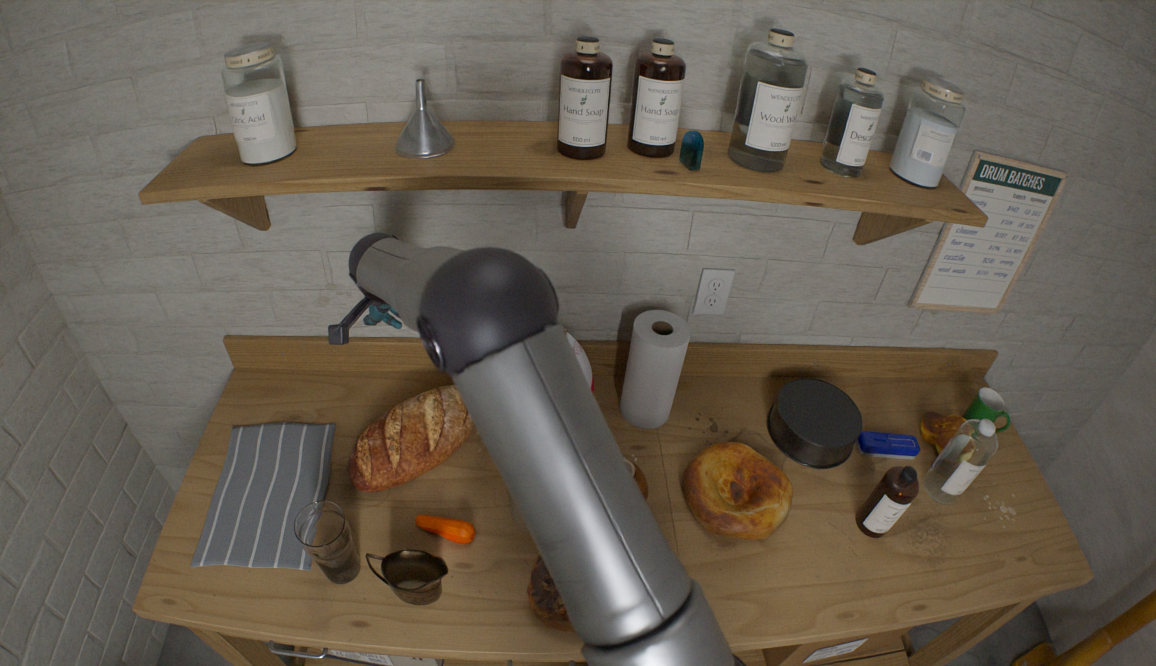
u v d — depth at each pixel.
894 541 0.994
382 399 1.249
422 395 1.165
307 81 0.876
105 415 1.393
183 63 0.834
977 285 1.141
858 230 1.059
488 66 0.873
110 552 1.363
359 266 0.650
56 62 0.789
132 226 1.047
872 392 1.296
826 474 1.119
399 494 1.072
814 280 1.160
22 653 0.952
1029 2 0.716
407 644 0.859
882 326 1.246
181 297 1.182
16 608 0.963
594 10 0.810
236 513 1.012
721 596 0.930
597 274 1.157
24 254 1.051
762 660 1.466
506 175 0.776
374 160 0.813
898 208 0.791
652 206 1.055
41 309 1.127
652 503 1.072
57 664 1.064
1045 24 0.733
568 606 0.393
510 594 0.933
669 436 1.193
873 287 1.169
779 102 0.742
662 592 0.371
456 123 0.922
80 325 1.235
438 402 1.146
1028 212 0.999
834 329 1.253
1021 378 1.375
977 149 0.930
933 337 1.274
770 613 0.902
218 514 1.005
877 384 1.316
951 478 1.007
